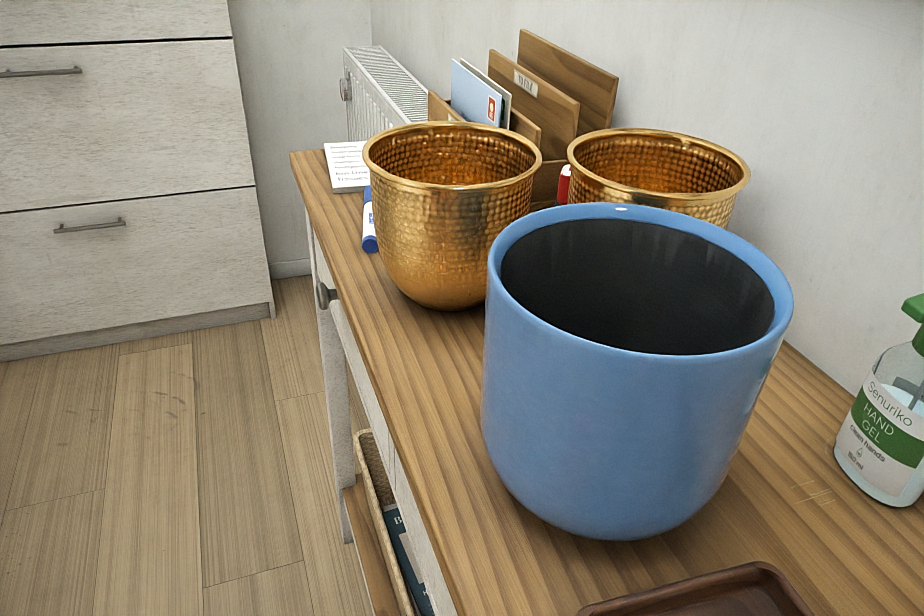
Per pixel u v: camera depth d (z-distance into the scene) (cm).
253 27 172.3
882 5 44.9
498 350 34.5
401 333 56.3
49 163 150.4
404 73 143.6
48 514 136.3
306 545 132.4
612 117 73.5
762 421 48.9
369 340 55.4
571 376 30.7
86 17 137.7
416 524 54.2
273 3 170.9
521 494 37.5
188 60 148.7
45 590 122.4
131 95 148.6
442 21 127.7
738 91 58.6
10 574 124.8
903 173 45.5
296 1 172.5
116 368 175.0
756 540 40.2
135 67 145.9
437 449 45.4
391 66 148.0
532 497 36.8
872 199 48.0
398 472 58.3
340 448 117.5
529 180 52.9
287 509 139.4
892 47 44.7
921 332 38.5
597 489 33.9
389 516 116.5
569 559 38.6
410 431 46.8
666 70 67.3
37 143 147.3
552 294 44.0
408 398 49.6
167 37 144.8
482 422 39.9
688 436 31.6
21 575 124.8
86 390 167.5
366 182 79.9
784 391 51.8
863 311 50.3
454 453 45.2
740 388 30.9
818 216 52.7
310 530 135.3
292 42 177.6
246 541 132.6
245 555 130.0
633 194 49.2
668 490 33.9
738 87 58.5
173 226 168.3
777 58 53.9
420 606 102.7
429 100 90.1
